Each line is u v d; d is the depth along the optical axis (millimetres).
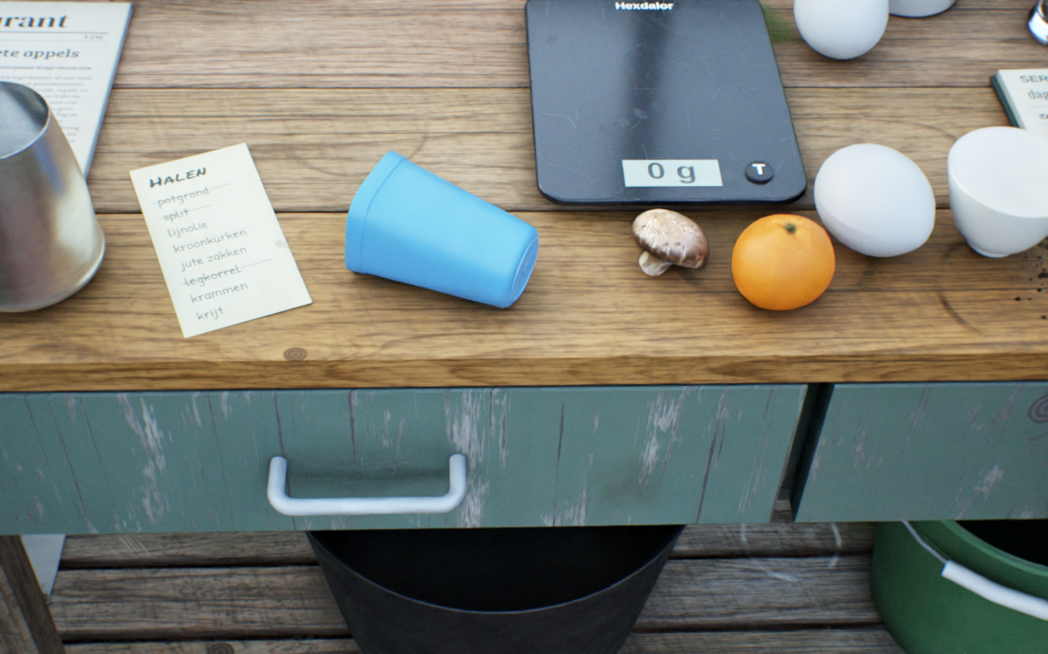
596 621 1253
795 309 845
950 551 1261
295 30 1015
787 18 1041
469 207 816
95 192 895
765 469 908
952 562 1235
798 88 986
